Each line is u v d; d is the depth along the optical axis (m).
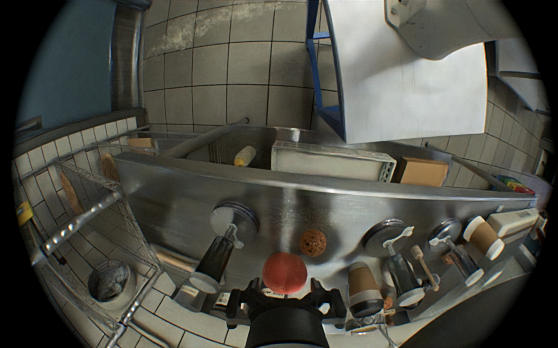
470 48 0.163
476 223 0.201
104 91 0.744
